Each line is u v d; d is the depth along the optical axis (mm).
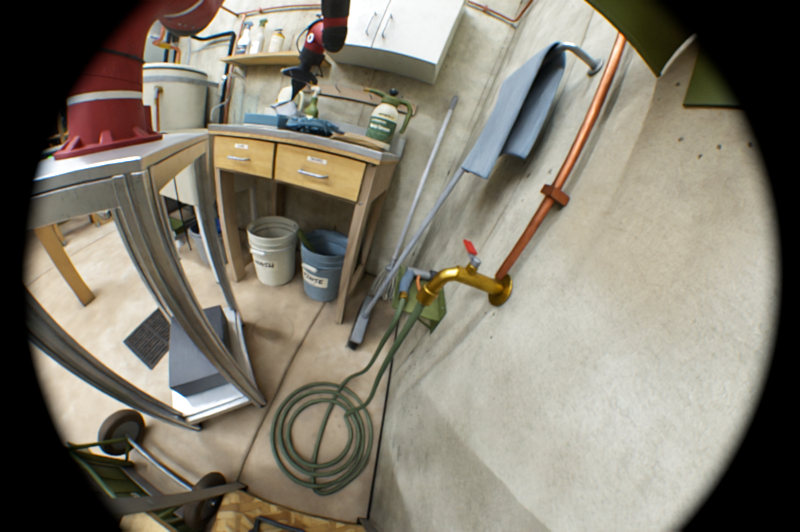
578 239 171
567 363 142
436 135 896
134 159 67
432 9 355
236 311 686
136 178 77
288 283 1112
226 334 541
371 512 365
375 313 1185
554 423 123
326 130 543
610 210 130
